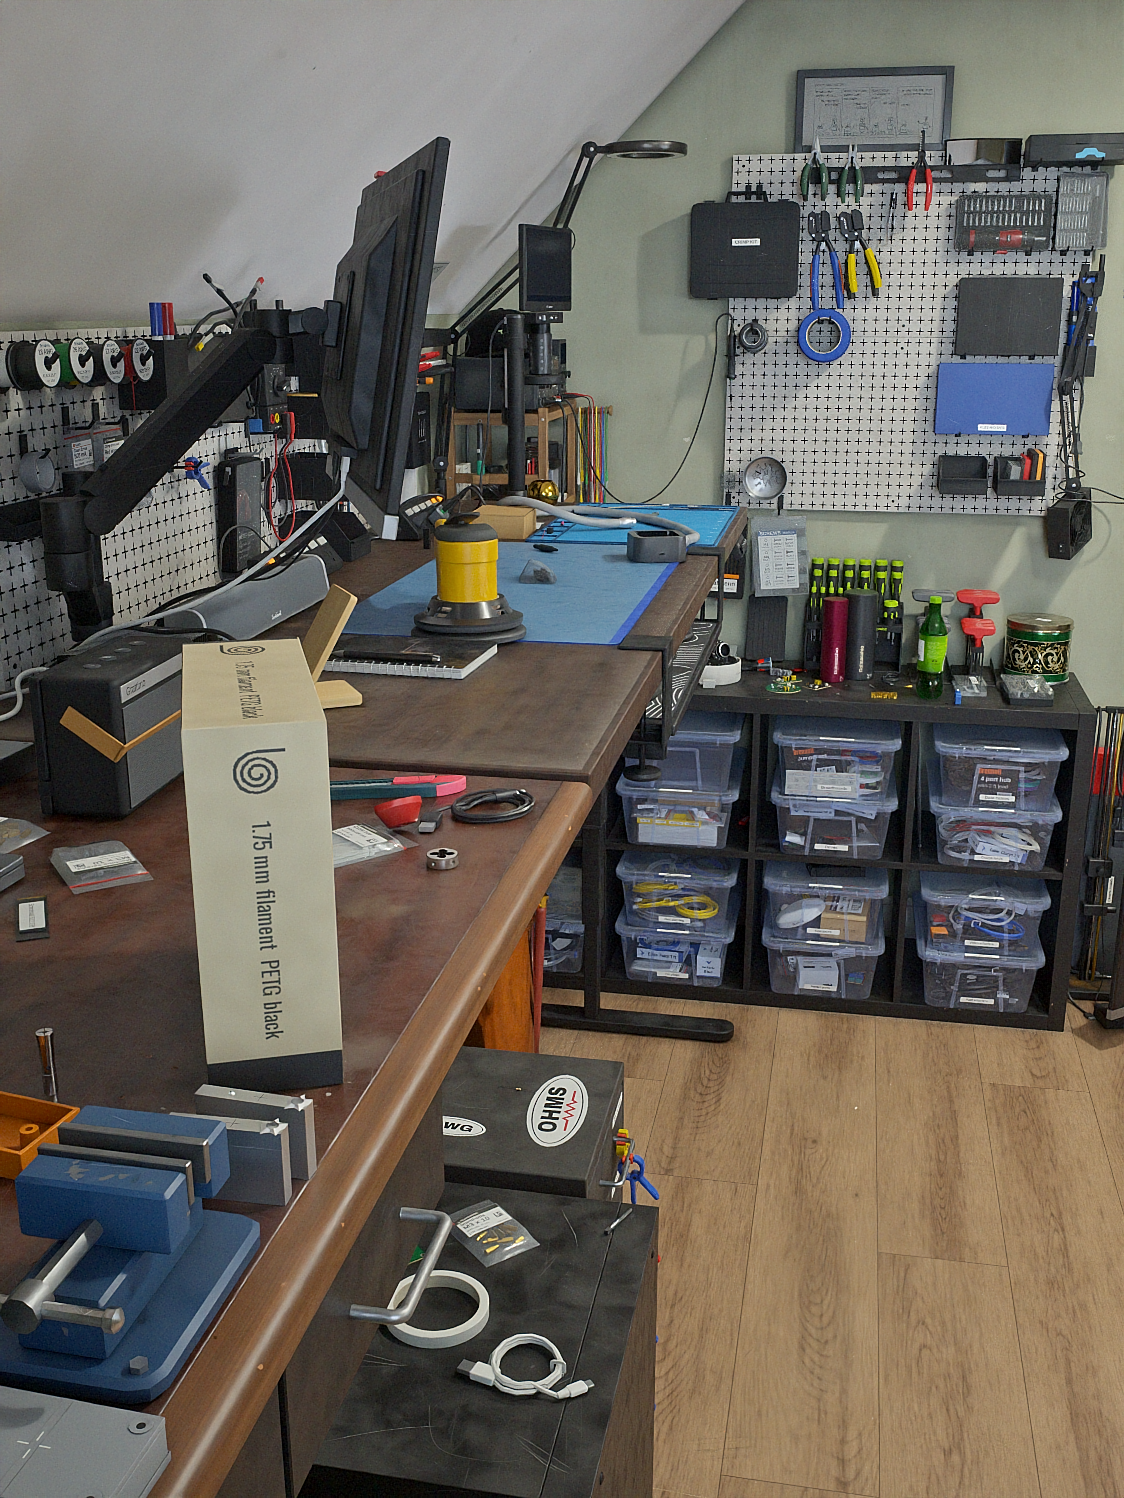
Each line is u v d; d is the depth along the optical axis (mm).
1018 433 3370
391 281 1448
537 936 2930
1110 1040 3360
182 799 1306
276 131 1872
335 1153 758
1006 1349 2361
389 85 2047
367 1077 833
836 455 3540
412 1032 885
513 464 2990
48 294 1737
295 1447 697
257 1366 610
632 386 3593
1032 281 3282
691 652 2329
